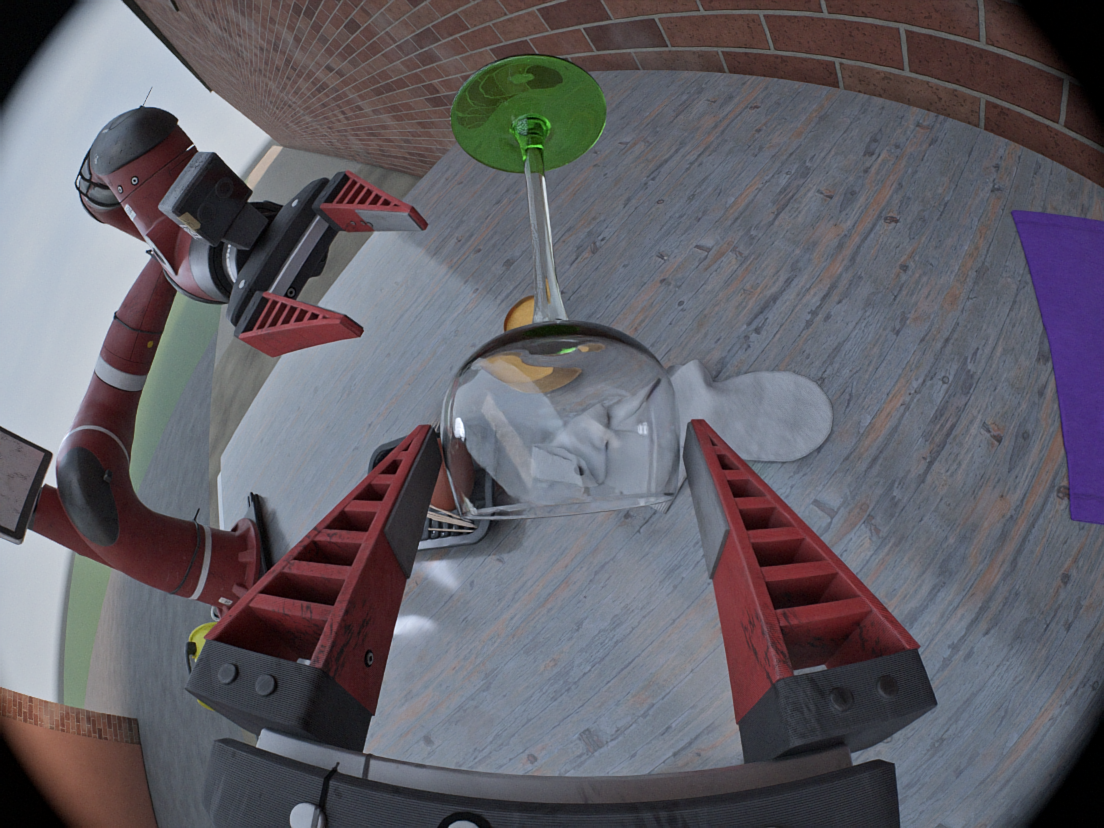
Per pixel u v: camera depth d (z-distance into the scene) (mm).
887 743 198
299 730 58
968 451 241
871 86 425
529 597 396
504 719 356
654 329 439
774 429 334
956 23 235
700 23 546
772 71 543
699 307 420
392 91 1850
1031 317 229
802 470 313
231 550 638
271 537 704
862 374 310
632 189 544
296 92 3350
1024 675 157
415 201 923
